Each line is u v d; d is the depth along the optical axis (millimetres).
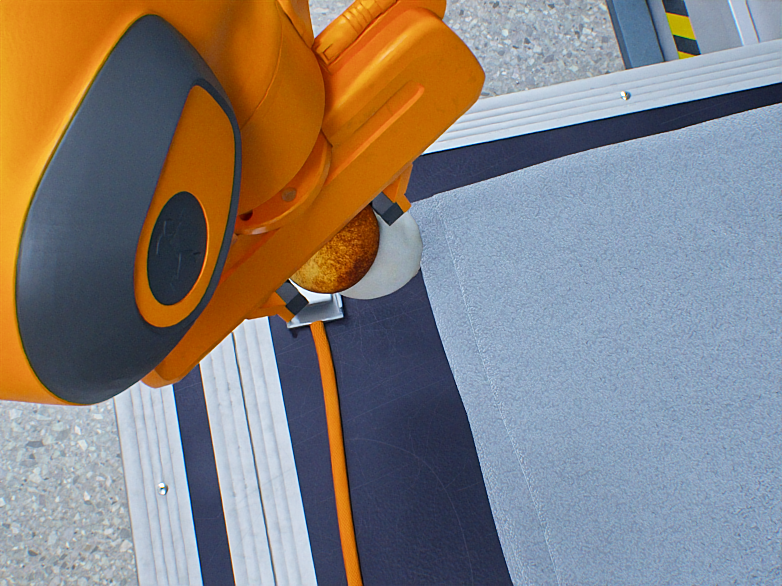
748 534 739
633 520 741
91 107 355
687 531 740
